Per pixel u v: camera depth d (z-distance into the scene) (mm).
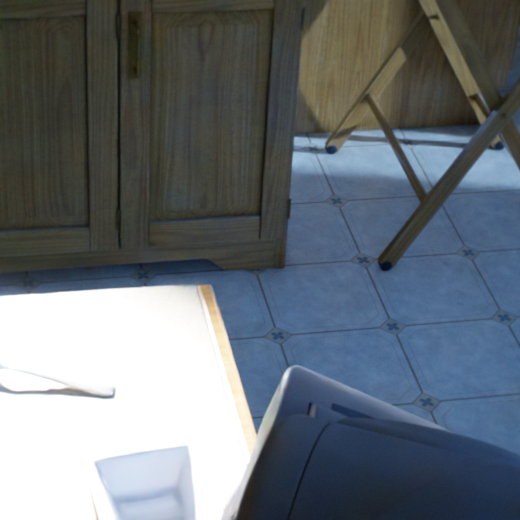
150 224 2835
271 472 334
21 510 1102
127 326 1295
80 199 2777
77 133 2693
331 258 3024
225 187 2821
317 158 3354
